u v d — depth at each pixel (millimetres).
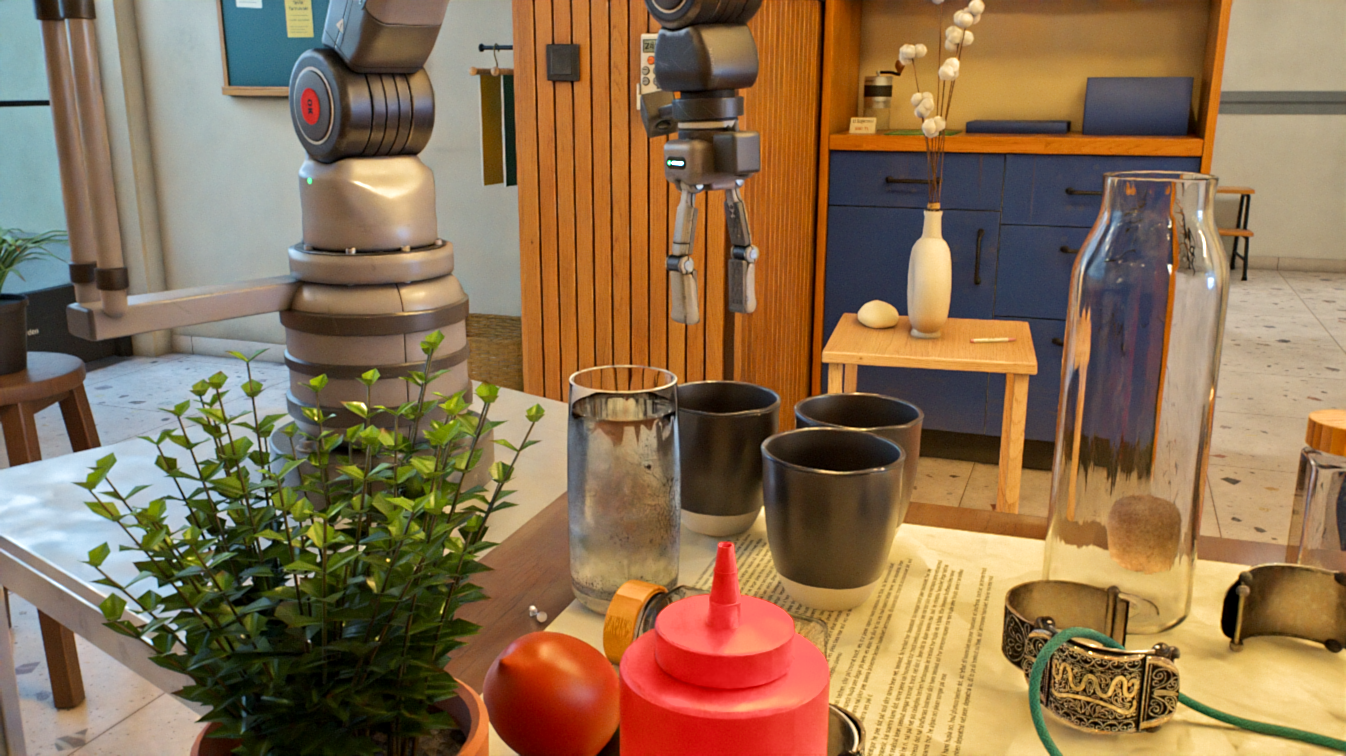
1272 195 6526
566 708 499
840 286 3275
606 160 2696
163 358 4542
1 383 1955
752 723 286
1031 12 3273
